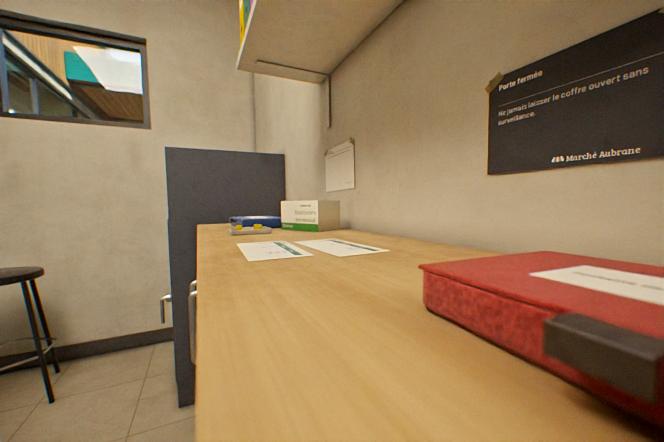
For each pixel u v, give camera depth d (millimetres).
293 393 122
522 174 420
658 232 298
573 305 128
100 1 1781
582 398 116
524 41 410
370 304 227
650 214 303
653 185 300
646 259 307
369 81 771
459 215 524
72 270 1798
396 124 676
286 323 193
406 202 656
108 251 1872
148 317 1991
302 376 134
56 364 1668
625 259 322
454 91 523
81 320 1832
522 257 237
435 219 578
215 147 2113
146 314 1985
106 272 1873
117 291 1905
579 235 360
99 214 1840
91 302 1848
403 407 113
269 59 875
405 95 643
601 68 331
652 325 106
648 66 297
